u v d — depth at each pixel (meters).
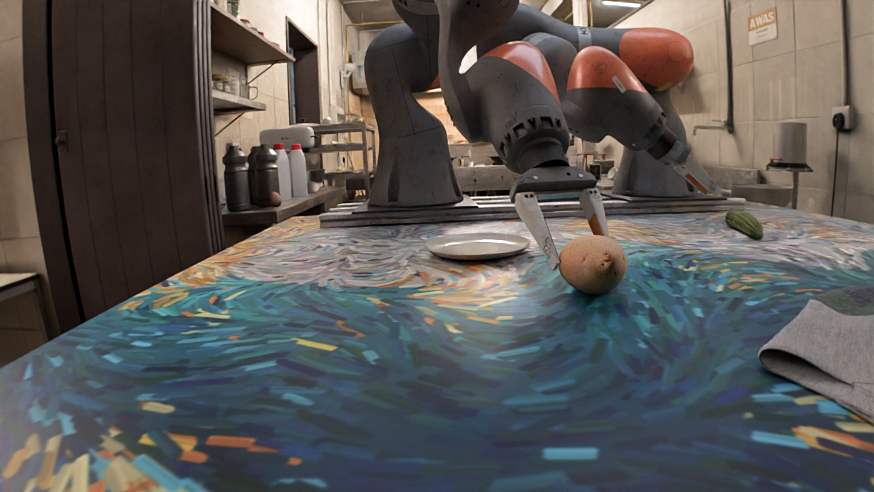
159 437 0.220
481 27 0.615
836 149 1.369
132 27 0.910
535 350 0.335
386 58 0.964
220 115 1.997
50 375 0.280
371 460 0.211
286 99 3.055
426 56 0.965
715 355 0.297
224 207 1.626
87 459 0.191
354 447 0.222
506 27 0.985
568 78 0.774
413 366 0.317
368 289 0.512
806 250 0.589
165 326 0.396
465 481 0.194
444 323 0.400
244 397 0.271
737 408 0.228
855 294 0.315
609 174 2.926
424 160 1.009
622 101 0.715
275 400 0.269
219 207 1.093
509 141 0.545
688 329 0.349
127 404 0.251
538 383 0.284
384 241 0.802
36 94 0.920
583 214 1.022
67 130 0.948
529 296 0.464
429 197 1.003
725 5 1.977
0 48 0.923
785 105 1.680
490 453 0.215
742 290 0.434
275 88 2.815
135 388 0.273
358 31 6.285
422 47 0.957
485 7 0.590
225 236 2.067
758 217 0.921
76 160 0.965
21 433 0.203
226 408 0.256
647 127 0.724
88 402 0.248
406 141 1.002
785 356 0.273
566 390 0.272
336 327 0.396
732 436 0.204
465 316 0.415
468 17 0.592
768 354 0.274
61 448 0.197
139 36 0.916
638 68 0.994
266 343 0.360
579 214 1.022
